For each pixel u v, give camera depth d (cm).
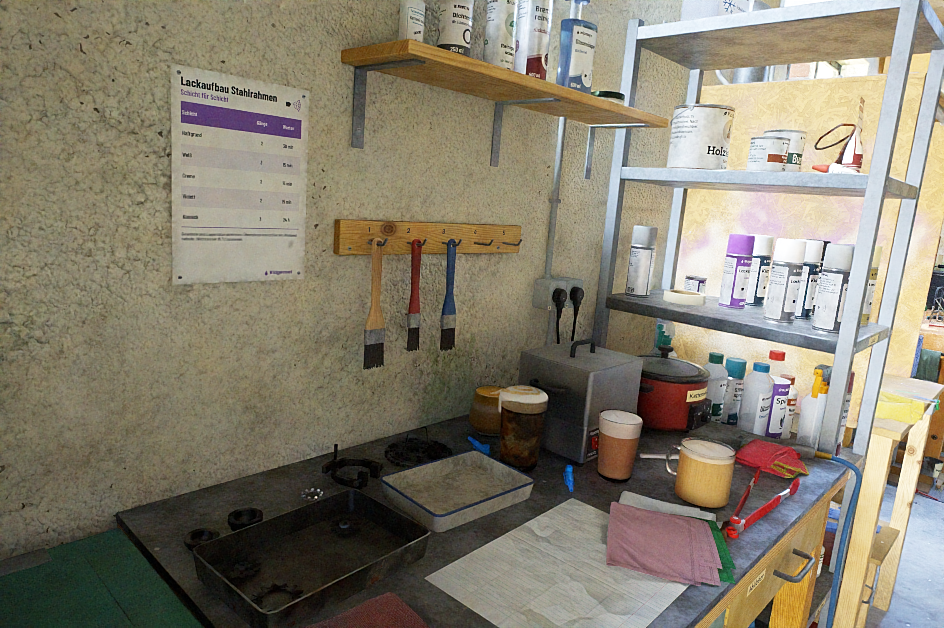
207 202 90.1
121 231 83.2
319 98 100.5
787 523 100.8
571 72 128.2
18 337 76.9
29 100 73.5
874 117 158.6
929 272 214.3
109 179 81.2
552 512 98.1
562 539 90.5
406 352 124.1
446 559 83.4
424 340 126.9
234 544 79.7
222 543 78.5
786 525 100.1
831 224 167.1
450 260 120.7
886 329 152.8
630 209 176.2
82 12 75.7
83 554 76.0
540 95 117.5
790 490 109.3
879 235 159.9
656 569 84.0
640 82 168.1
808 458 129.4
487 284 138.0
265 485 99.7
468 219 129.7
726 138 157.8
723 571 85.3
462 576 79.8
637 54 157.8
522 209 141.8
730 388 174.3
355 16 102.5
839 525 166.9
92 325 82.7
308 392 109.1
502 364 146.8
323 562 80.2
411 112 114.3
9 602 66.3
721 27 142.2
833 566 168.7
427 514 90.2
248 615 67.6
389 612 70.4
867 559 168.0
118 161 81.4
